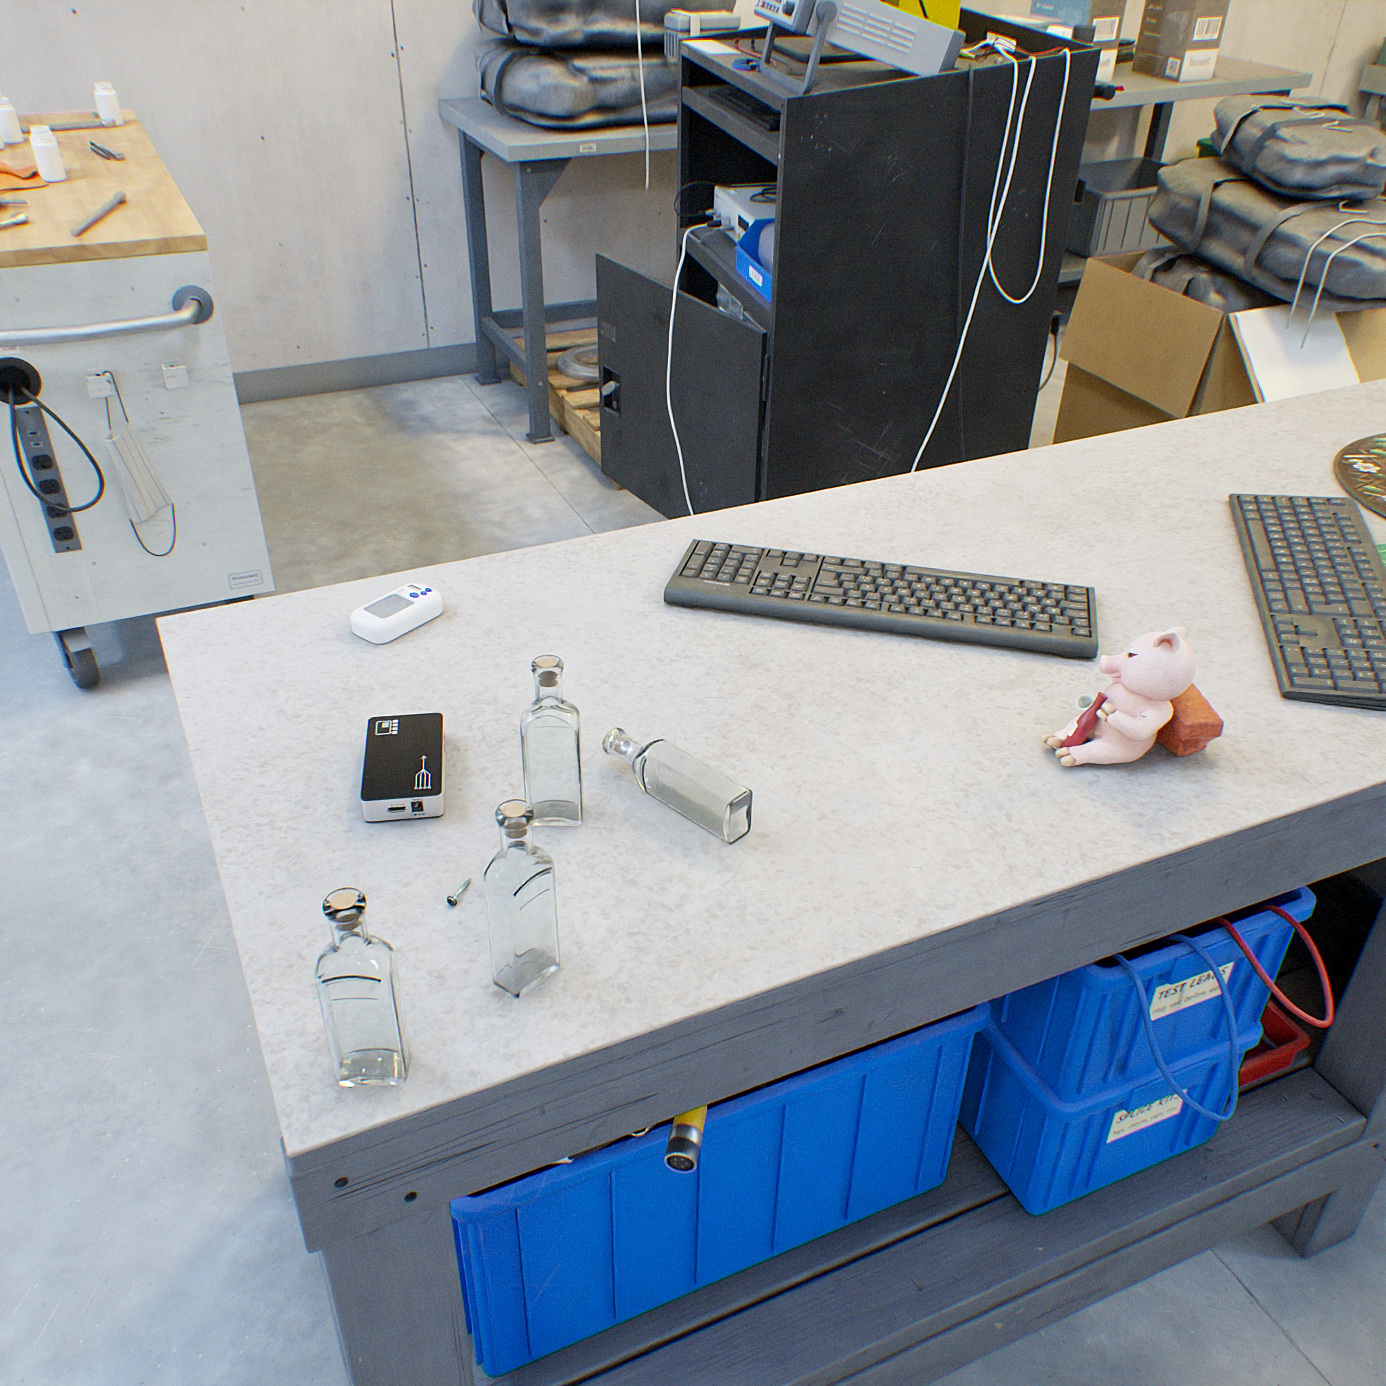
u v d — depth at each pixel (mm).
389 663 1274
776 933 978
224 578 2765
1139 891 1082
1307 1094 1596
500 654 1291
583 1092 912
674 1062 938
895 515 1557
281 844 1053
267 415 4011
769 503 1579
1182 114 5004
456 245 4099
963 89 2385
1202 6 4083
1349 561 1440
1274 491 1624
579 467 3743
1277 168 3072
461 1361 1026
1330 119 3130
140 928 2200
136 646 2921
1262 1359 1627
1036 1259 1409
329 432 3915
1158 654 1110
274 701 1218
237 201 3776
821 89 2396
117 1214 1763
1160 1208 1463
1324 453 1720
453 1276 963
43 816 2435
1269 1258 1737
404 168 3917
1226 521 1555
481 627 1332
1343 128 3099
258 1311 1654
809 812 1096
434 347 4240
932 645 1317
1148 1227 1466
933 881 1028
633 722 1199
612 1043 892
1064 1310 1475
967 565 1457
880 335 2609
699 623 1346
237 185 3754
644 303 2881
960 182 2482
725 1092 984
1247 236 3140
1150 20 4255
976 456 2838
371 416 4021
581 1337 1311
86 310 2388
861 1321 1348
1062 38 2519
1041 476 1653
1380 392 1899
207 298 2456
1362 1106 1578
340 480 3644
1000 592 1381
